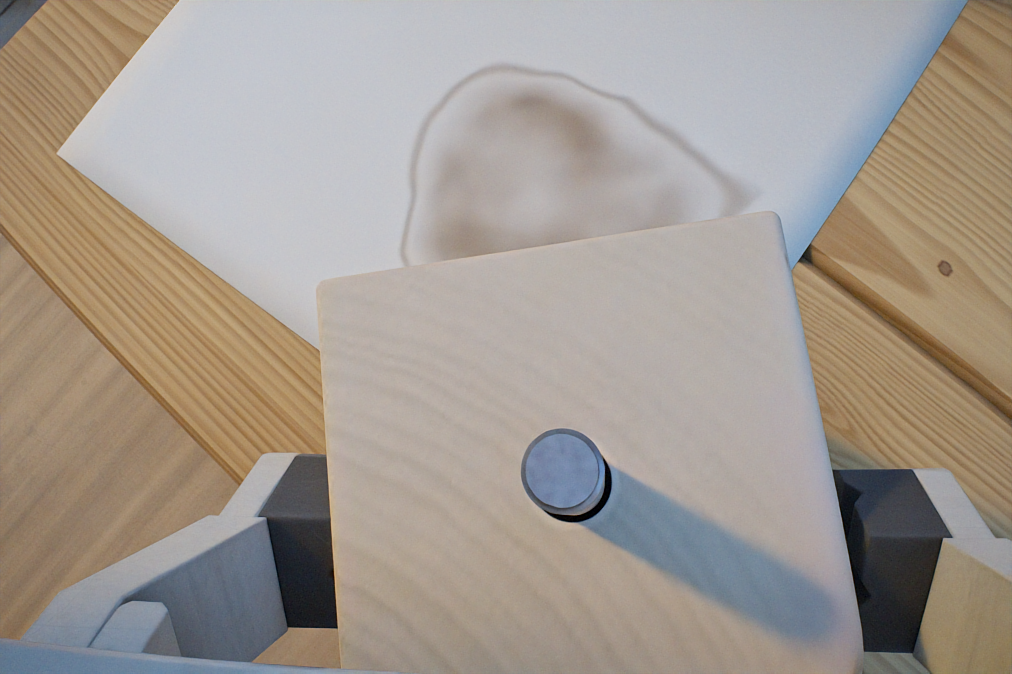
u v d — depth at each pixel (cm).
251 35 24.3
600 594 9.2
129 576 8.8
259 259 22.8
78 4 25.5
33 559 34.8
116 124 24.3
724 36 22.4
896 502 9.7
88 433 35.7
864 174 21.1
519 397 9.8
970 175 20.7
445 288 10.2
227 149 23.6
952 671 9.1
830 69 21.8
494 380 9.9
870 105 21.4
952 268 20.3
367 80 23.5
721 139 21.8
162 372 22.4
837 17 22.1
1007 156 20.7
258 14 24.5
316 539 10.0
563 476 7.4
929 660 9.4
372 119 23.2
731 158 21.6
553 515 10.2
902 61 21.6
